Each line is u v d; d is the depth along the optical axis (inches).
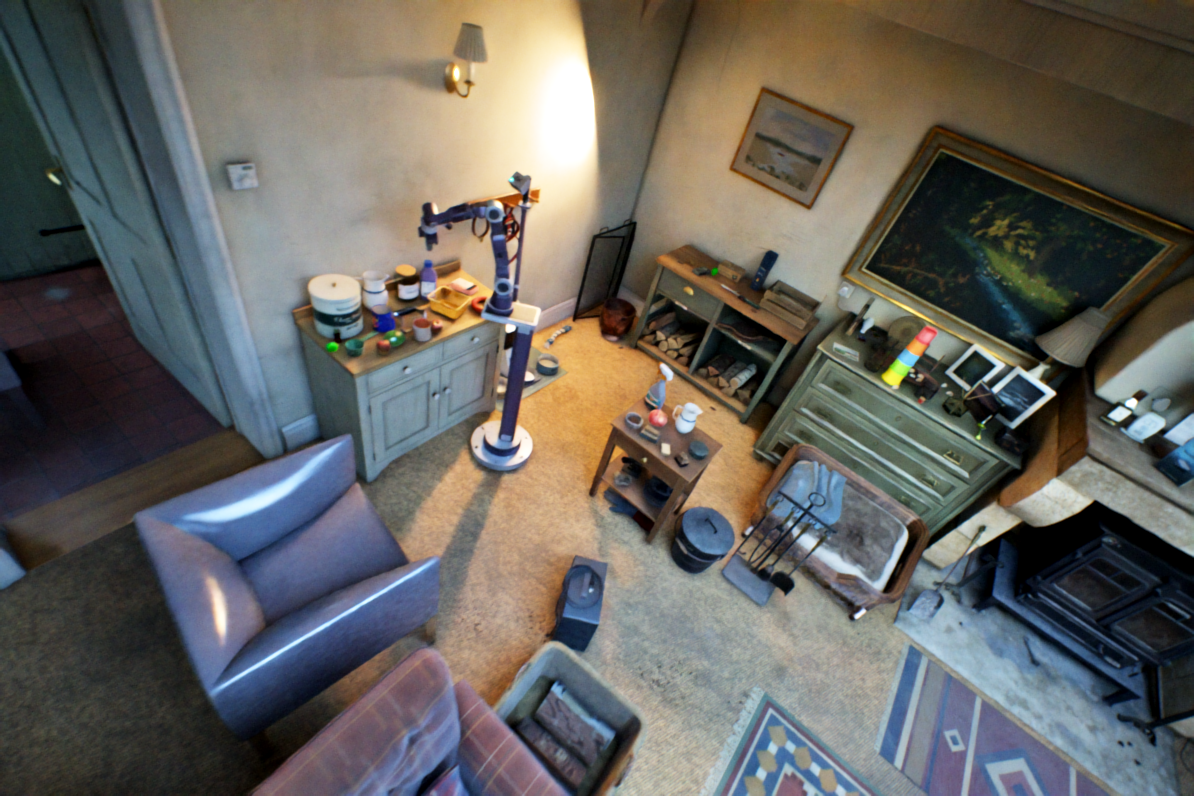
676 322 166.75
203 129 66.40
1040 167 101.88
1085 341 101.37
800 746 91.37
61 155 89.14
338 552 76.02
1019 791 95.18
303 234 84.62
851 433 121.21
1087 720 108.53
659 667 95.36
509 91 99.81
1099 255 101.98
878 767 92.27
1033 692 110.17
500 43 92.30
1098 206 98.77
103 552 86.37
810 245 134.94
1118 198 97.58
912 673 107.00
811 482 118.18
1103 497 85.49
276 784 43.31
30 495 89.94
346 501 83.77
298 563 73.51
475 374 115.25
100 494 92.73
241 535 70.51
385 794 51.05
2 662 73.29
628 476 113.98
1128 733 108.76
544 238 135.41
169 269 83.29
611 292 177.34
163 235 80.00
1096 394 95.02
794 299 139.75
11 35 76.89
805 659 103.57
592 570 91.48
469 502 110.30
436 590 75.06
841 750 92.79
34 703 71.06
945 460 110.74
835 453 125.99
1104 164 96.77
